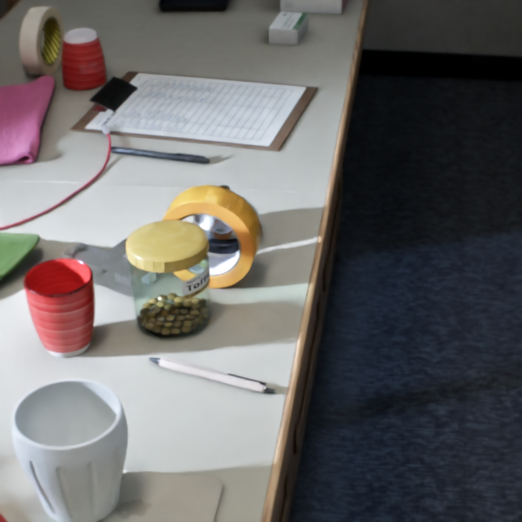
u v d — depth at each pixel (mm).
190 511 963
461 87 4152
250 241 1226
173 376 1134
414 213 3349
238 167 1522
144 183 1490
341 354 2765
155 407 1093
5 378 1137
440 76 4232
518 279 3028
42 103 1682
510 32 4098
